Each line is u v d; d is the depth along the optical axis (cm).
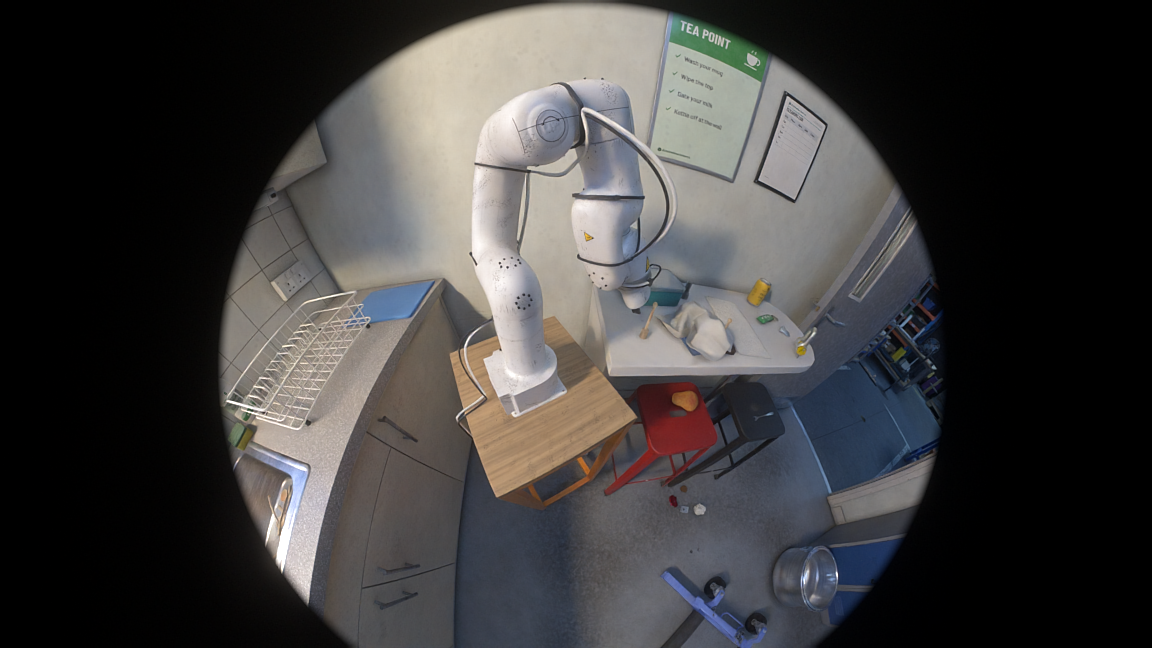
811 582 60.5
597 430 42.0
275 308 34.9
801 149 33.5
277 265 32.5
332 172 30.8
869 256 41.6
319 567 15.0
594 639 59.6
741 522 96.3
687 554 87.2
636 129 39.4
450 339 87.0
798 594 51.0
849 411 152.9
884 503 54.3
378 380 41.2
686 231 63.5
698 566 82.4
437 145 36.9
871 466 108.6
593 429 42.0
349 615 16.5
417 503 54.5
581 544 90.9
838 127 22.9
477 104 30.9
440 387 78.6
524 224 31.9
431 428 70.1
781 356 56.4
